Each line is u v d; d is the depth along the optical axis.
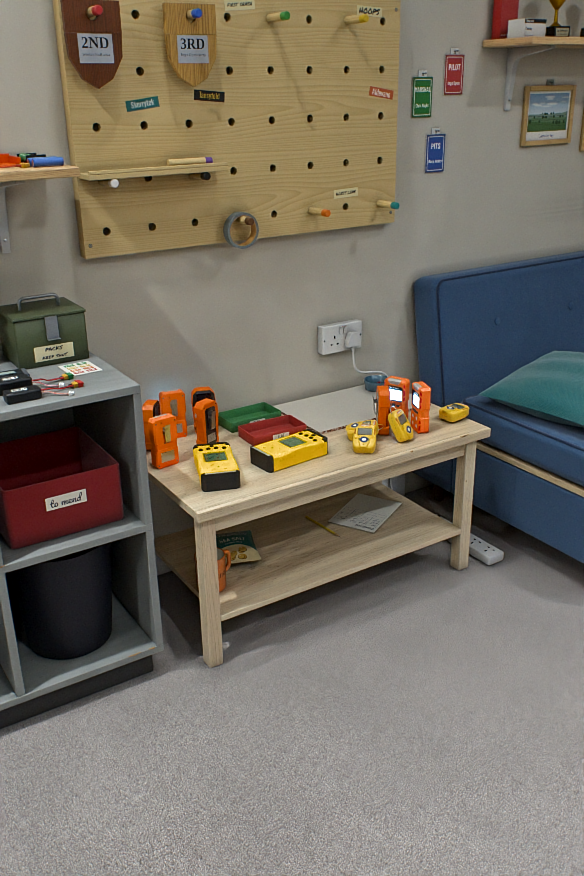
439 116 2.538
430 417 2.401
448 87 2.516
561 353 2.590
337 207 2.398
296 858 1.563
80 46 1.855
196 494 1.970
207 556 1.970
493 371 2.759
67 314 1.907
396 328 2.708
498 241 2.829
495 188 2.748
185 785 1.733
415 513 2.524
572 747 1.811
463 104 2.572
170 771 1.770
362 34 2.269
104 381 1.808
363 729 1.875
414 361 2.795
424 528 2.437
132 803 1.692
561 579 2.428
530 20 2.424
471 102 2.586
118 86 1.969
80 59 1.864
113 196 2.044
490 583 2.416
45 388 1.736
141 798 1.704
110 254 2.085
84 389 1.762
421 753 1.804
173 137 2.078
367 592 2.386
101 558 1.932
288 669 2.075
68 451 2.096
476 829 1.616
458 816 1.646
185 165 2.030
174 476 2.065
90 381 1.810
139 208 2.088
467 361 2.692
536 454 2.372
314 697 1.977
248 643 2.176
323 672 2.061
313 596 2.372
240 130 2.167
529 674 2.039
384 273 2.612
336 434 2.297
